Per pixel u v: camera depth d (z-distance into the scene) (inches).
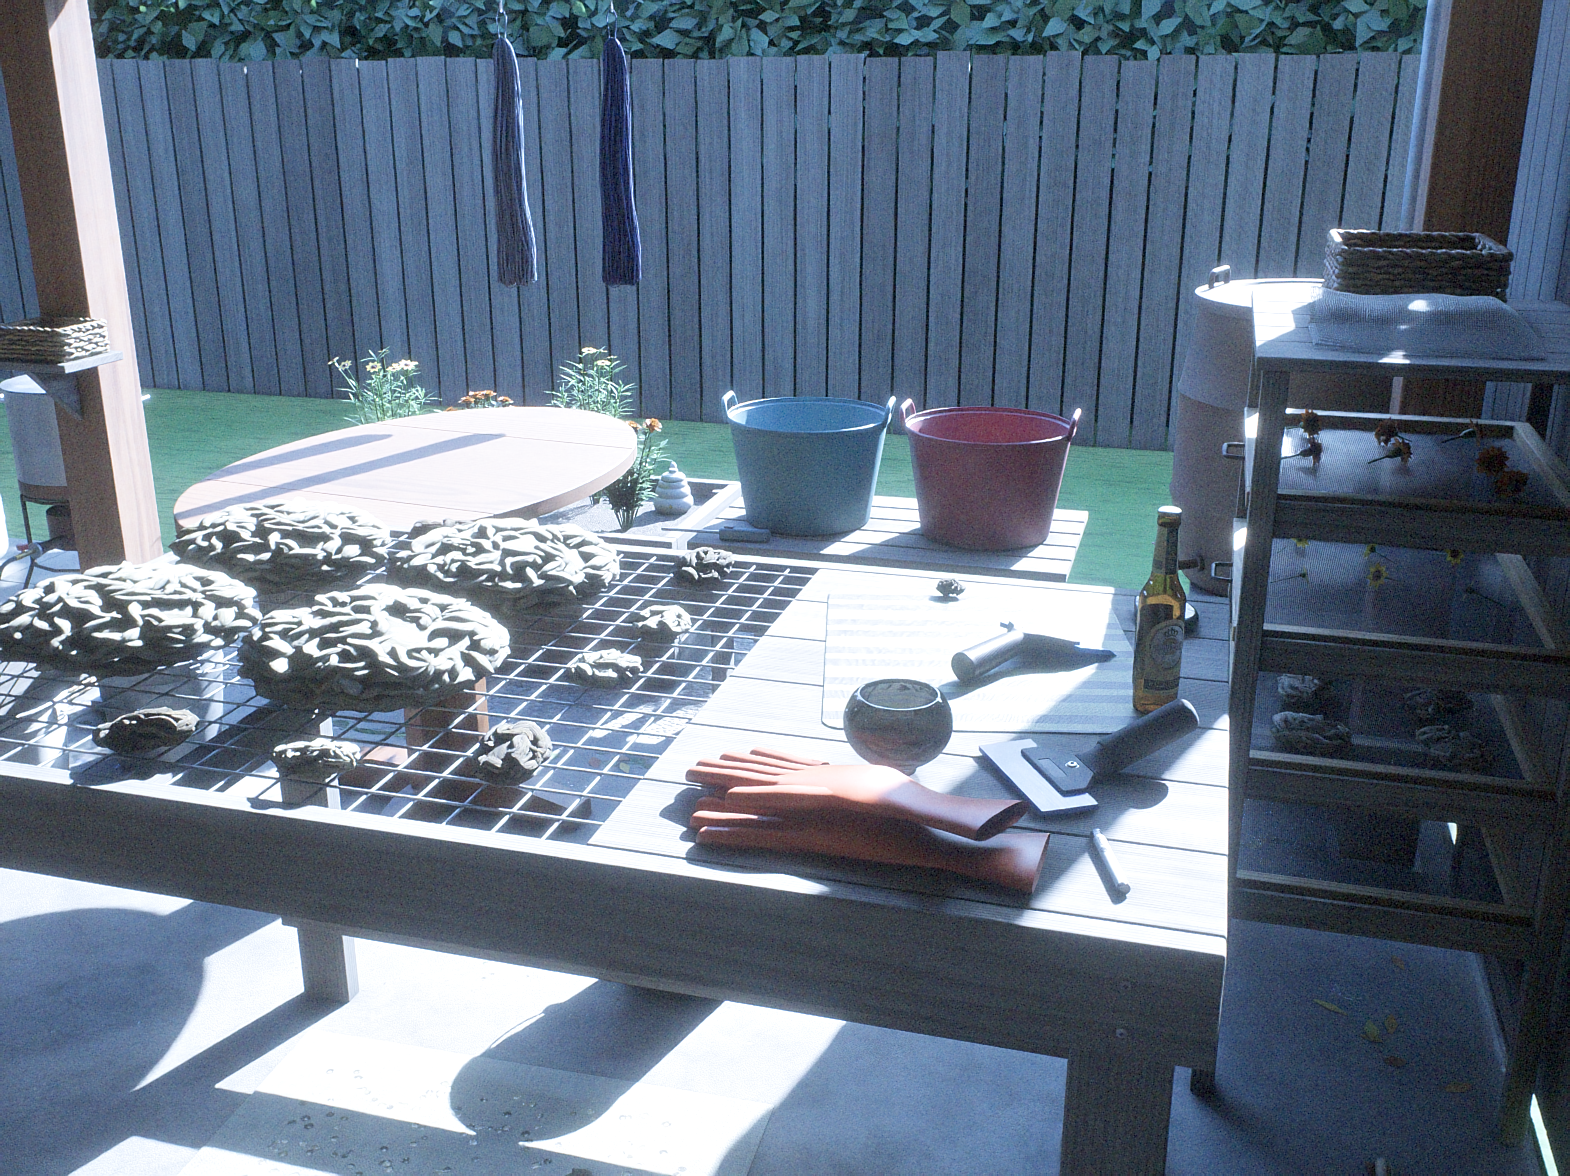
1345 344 78.60
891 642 72.22
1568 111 104.96
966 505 135.90
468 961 106.10
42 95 129.32
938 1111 90.59
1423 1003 101.09
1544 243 108.63
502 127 135.84
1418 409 105.83
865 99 250.69
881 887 50.56
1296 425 100.81
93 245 134.65
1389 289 87.00
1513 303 95.76
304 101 279.97
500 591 73.12
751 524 146.13
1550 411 101.95
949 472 135.30
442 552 75.76
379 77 273.77
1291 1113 90.36
